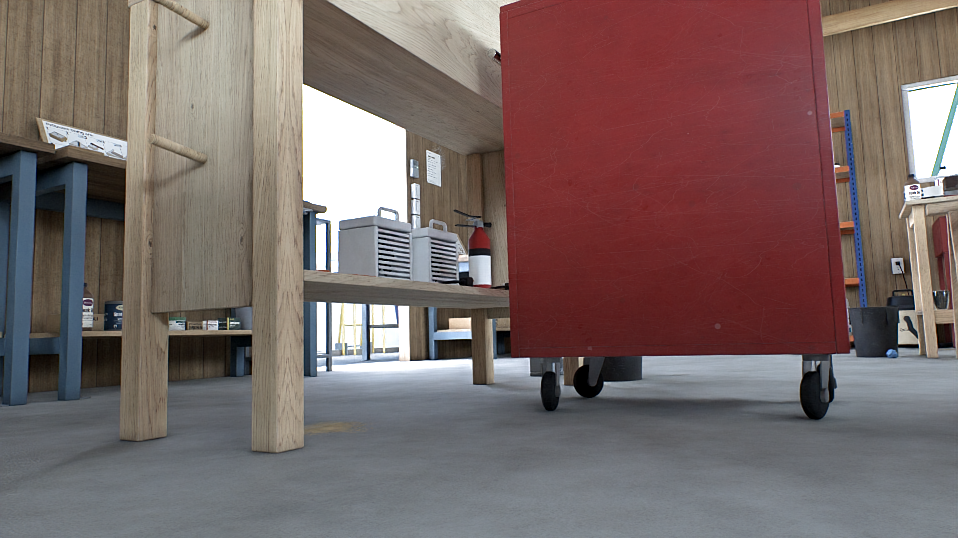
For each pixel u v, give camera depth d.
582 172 1.437
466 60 1.642
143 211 1.257
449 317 5.602
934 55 5.029
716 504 0.655
